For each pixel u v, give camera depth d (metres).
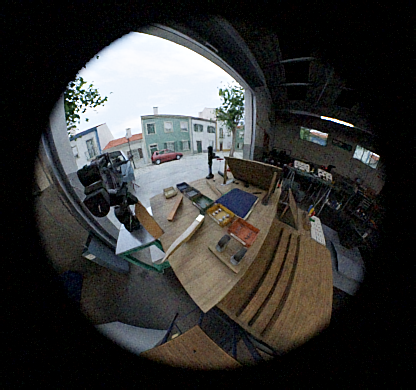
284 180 1.954
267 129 2.333
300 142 2.565
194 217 0.424
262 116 1.690
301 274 0.180
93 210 0.081
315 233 0.391
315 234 0.383
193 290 0.144
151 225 0.292
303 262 0.234
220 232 0.343
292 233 0.463
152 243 0.336
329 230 0.554
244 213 0.410
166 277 0.535
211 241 0.306
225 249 0.248
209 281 0.172
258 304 0.146
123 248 0.243
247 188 0.686
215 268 0.211
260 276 0.300
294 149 3.030
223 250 0.240
